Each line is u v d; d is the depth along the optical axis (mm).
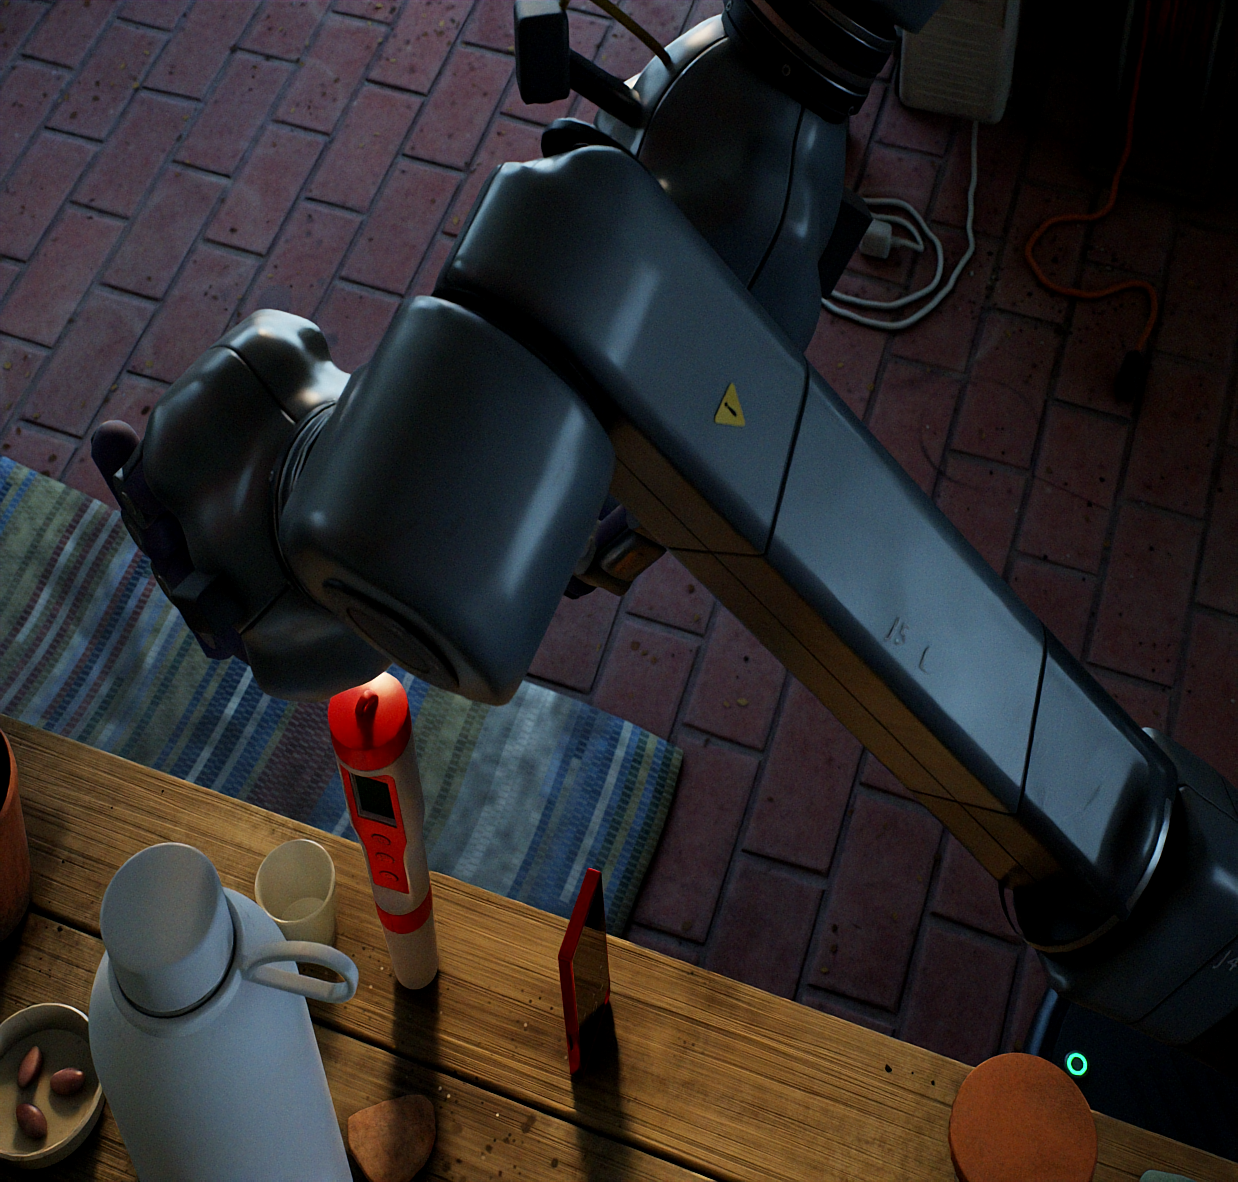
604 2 672
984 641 664
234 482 668
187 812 1090
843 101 675
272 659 702
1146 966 715
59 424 2503
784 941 2051
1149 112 2708
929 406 2440
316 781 2183
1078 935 732
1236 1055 746
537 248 574
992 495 2359
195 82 2852
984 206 2625
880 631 640
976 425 2419
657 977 1019
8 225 2709
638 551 736
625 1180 961
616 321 580
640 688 2233
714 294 599
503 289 573
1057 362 2466
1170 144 2672
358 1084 996
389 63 2852
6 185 2755
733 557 633
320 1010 1020
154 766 2206
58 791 1102
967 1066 984
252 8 2938
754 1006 1008
